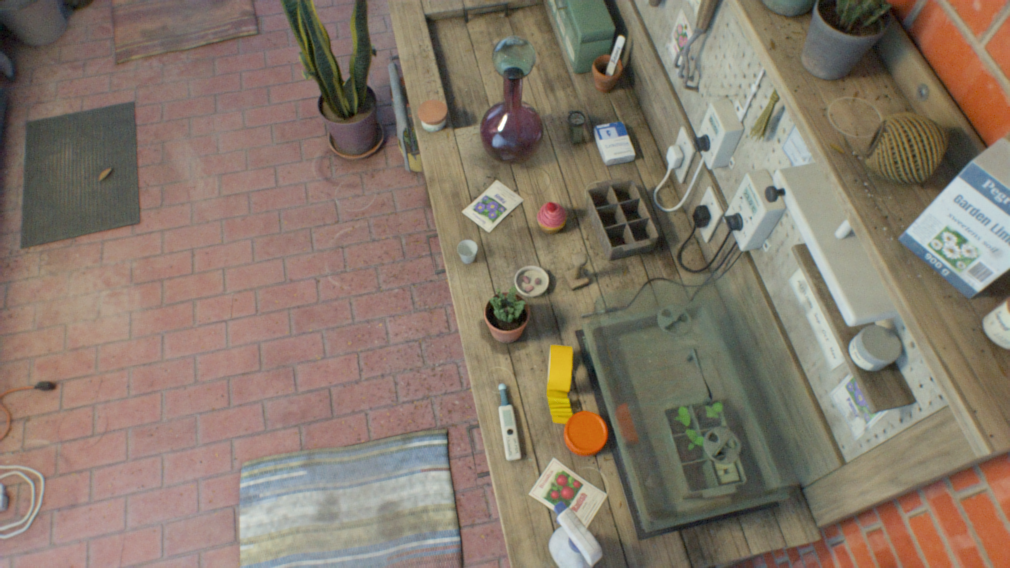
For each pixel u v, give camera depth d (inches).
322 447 86.98
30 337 93.59
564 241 60.62
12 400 89.44
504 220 61.58
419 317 95.56
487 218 61.44
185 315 95.37
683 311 48.87
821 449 47.13
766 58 36.50
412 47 71.44
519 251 60.10
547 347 55.90
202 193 104.92
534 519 49.65
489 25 74.72
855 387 42.57
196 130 110.62
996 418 27.26
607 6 71.91
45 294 96.67
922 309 29.47
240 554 80.67
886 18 33.56
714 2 49.10
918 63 33.82
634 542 48.98
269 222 102.58
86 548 81.17
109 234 101.38
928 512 40.60
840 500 46.01
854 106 34.78
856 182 32.57
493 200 62.30
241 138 109.94
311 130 110.81
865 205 31.96
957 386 27.86
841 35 32.70
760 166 48.68
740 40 48.04
